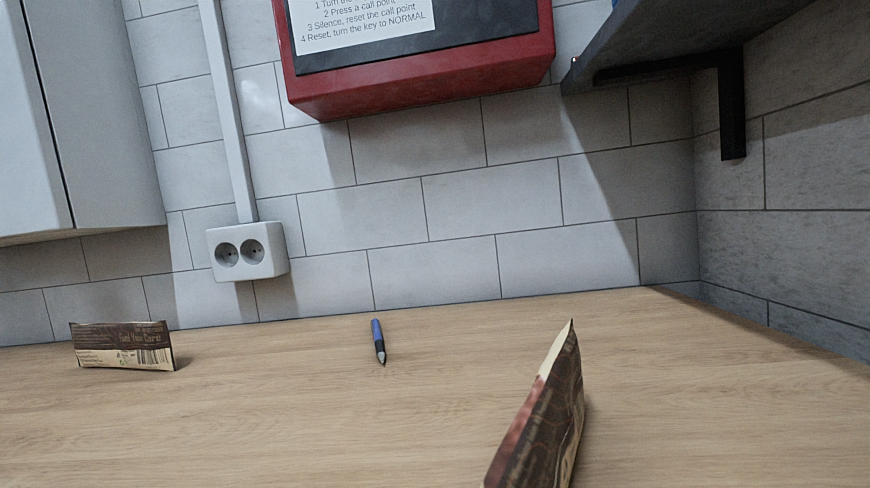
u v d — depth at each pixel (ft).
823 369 0.699
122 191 1.468
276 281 1.646
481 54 1.167
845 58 0.818
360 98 1.294
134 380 1.123
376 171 1.532
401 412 0.739
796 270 1.005
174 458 0.679
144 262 1.710
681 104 1.370
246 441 0.705
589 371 0.810
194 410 0.866
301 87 1.246
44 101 1.236
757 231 1.124
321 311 1.640
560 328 1.102
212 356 1.262
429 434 0.652
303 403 0.831
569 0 1.369
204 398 0.926
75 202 1.286
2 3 1.146
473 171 1.487
